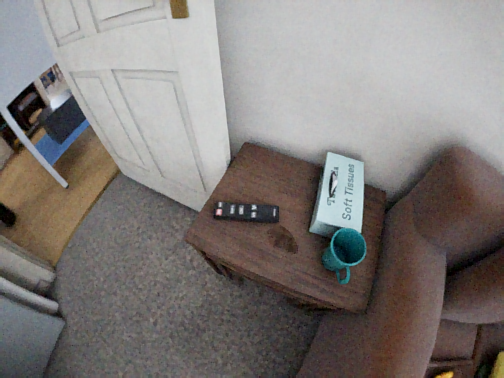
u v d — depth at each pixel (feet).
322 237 1.645
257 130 2.215
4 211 3.228
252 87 1.806
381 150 1.635
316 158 2.128
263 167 2.089
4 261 1.760
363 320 1.259
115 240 3.391
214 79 1.343
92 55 1.578
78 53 1.623
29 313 1.692
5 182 4.524
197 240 1.688
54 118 3.558
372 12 0.848
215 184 2.533
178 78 1.490
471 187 0.752
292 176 2.012
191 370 2.180
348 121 1.609
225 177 2.041
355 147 1.771
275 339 2.439
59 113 3.644
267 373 2.138
